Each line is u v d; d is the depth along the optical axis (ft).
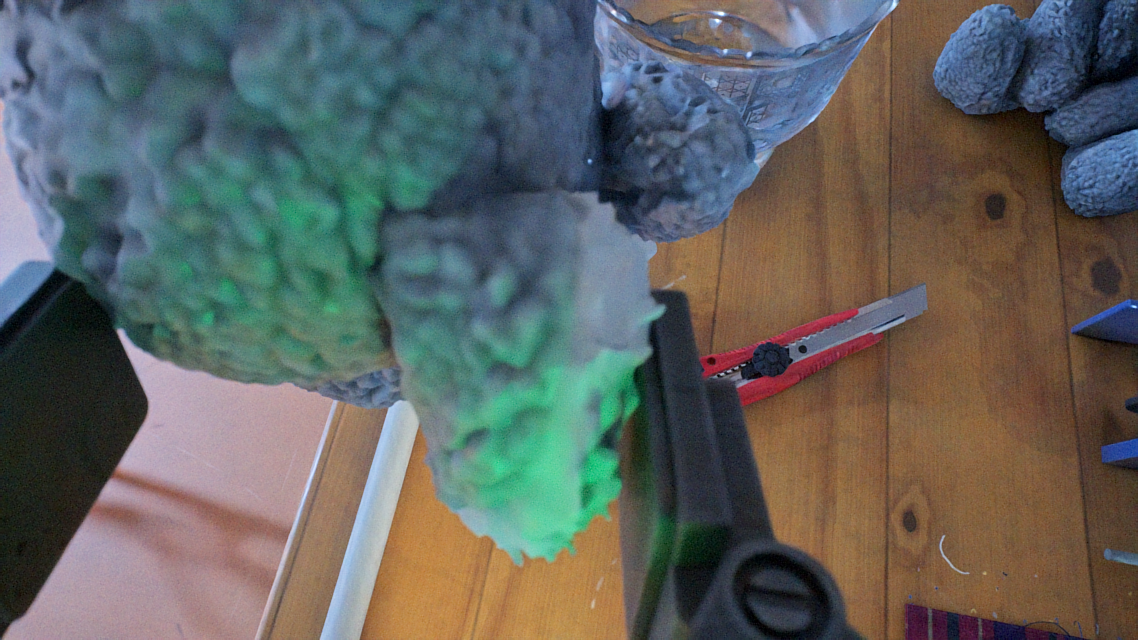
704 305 1.512
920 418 1.401
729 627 0.209
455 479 0.300
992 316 1.484
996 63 1.561
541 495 0.283
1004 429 1.388
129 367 0.359
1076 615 1.252
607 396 0.277
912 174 1.630
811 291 1.518
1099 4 1.516
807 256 1.552
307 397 4.067
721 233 1.581
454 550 1.325
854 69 1.758
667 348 0.290
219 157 0.248
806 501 1.343
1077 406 1.402
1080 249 1.541
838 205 1.602
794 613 0.215
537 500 0.284
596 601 1.282
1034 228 1.565
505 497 0.294
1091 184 1.493
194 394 4.093
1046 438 1.379
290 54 0.246
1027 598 1.265
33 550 0.296
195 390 4.102
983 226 1.570
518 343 0.261
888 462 1.368
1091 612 1.253
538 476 0.285
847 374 1.442
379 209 0.282
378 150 0.266
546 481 0.282
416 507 1.358
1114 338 1.442
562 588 1.293
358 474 1.387
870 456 1.374
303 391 4.082
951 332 1.472
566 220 0.284
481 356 0.265
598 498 0.283
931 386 1.427
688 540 0.233
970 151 1.651
